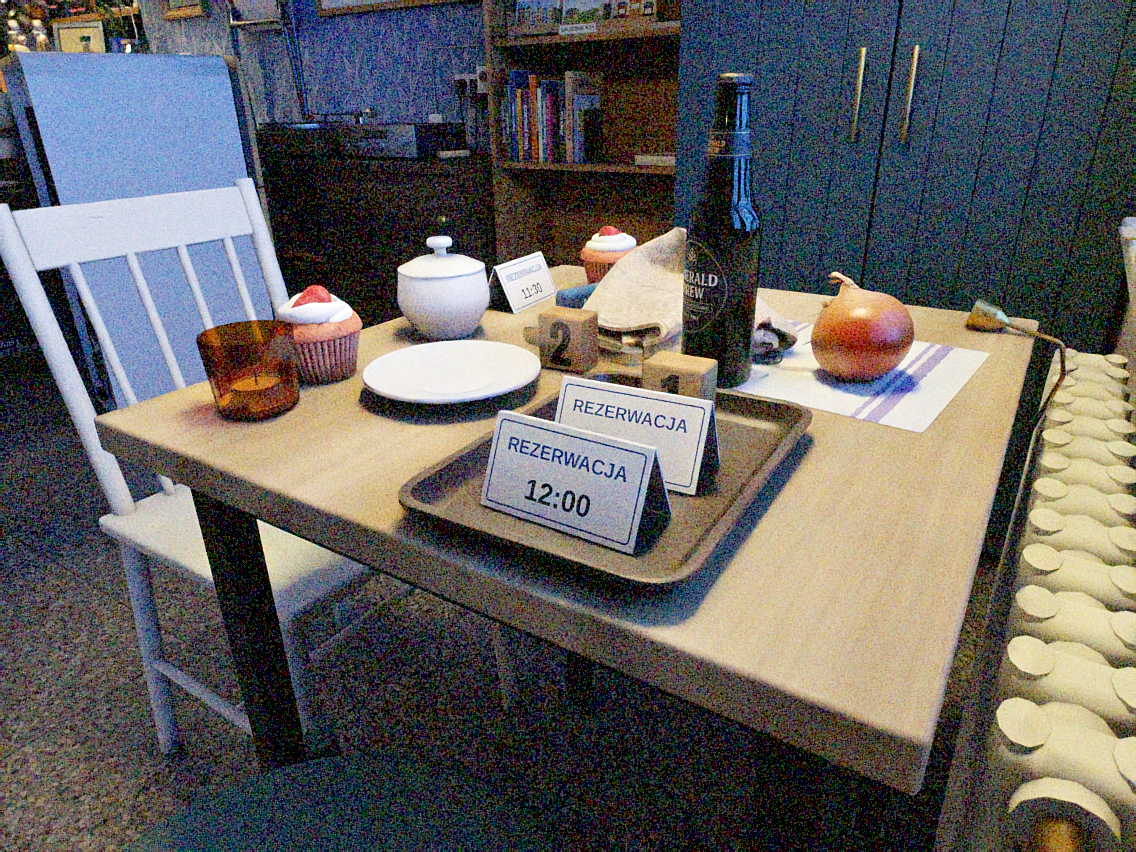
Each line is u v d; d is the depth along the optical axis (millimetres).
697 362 503
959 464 476
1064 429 716
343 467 486
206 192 1123
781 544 395
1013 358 664
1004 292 1452
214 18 3113
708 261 561
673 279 761
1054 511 563
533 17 2147
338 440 526
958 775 664
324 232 2587
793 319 791
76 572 1690
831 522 414
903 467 474
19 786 1157
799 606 346
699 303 578
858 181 1525
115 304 2151
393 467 485
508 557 388
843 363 585
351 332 624
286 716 709
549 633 366
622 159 2252
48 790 1150
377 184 2372
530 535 401
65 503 1986
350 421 557
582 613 349
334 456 502
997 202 1406
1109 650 434
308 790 610
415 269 710
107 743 1233
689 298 585
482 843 564
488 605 385
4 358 2934
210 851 561
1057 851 332
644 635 332
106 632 1495
